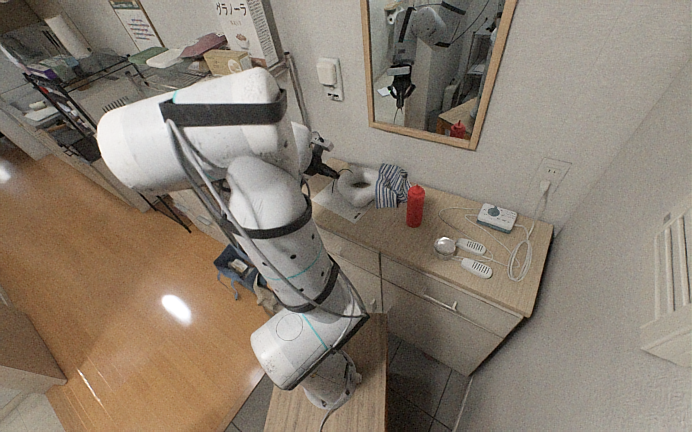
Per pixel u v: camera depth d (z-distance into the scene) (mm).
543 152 803
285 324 494
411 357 1587
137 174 278
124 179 280
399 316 1297
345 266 1239
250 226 319
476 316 909
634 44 563
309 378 533
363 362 822
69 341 1952
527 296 793
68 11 1849
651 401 298
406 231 1000
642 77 589
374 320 898
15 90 3042
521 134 803
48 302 2199
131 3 1388
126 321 1992
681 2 497
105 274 2306
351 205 1121
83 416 1624
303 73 1096
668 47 541
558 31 611
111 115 273
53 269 2425
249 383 1614
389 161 1168
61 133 2302
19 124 3384
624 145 684
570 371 492
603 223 615
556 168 808
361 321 533
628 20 546
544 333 694
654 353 283
